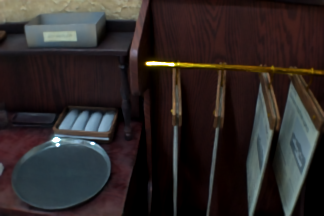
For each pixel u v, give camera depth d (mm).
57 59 1107
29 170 965
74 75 1135
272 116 774
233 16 973
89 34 916
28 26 912
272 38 997
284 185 1037
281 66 1044
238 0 945
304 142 884
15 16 1067
